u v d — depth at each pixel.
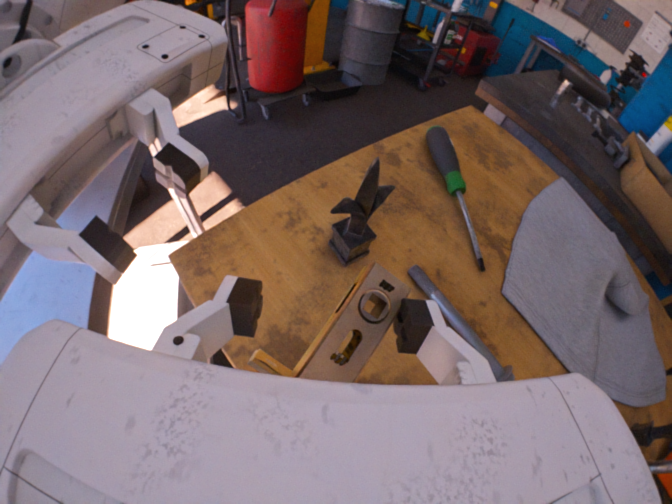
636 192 0.324
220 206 1.268
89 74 0.066
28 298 0.248
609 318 0.251
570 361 0.215
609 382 0.206
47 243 0.056
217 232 0.237
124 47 0.076
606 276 0.241
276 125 1.640
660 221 0.298
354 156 0.313
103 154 0.089
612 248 0.316
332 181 0.287
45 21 0.055
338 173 0.295
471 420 0.055
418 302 0.106
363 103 1.926
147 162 1.356
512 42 2.422
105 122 0.081
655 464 0.127
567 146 0.379
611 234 0.333
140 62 0.078
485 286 0.250
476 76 2.869
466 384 0.067
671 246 0.290
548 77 0.672
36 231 0.054
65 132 0.059
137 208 1.193
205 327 0.081
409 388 0.063
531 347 0.224
